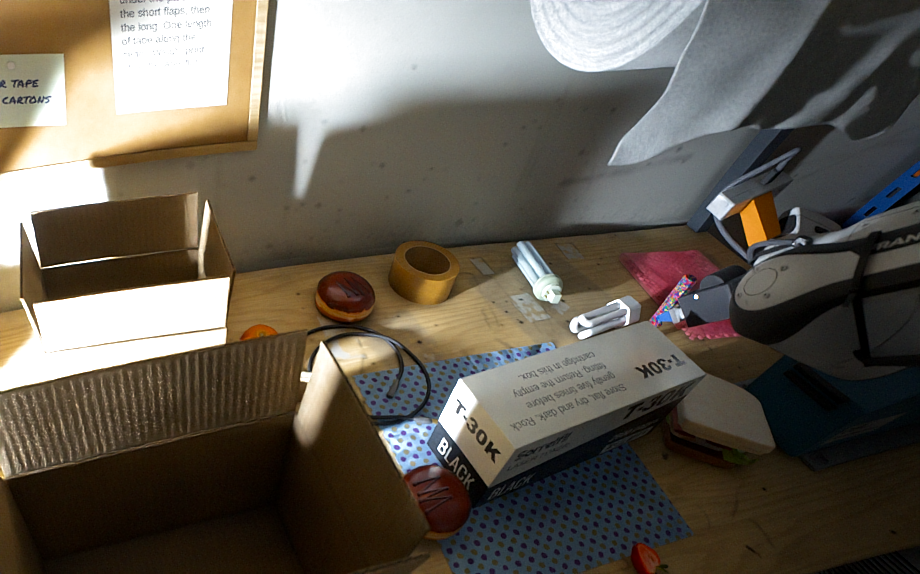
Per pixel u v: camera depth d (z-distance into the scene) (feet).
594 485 2.410
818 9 1.499
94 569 2.168
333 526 1.785
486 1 2.240
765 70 1.576
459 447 2.297
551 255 3.314
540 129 2.817
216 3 2.021
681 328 2.999
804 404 2.398
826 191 3.736
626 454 2.505
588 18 1.792
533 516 2.323
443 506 2.167
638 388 2.172
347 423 1.570
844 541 2.276
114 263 2.495
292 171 2.740
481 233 3.337
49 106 2.190
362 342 2.844
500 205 3.189
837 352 1.817
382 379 2.710
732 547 2.252
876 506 2.377
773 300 1.793
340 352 2.803
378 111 2.566
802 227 2.101
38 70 2.068
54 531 2.038
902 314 1.726
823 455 2.481
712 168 3.300
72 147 2.360
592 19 1.781
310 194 2.871
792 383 2.423
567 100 2.706
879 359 1.739
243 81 2.297
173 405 1.699
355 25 2.221
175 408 1.711
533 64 2.513
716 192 3.359
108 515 2.053
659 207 3.473
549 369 2.211
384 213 3.069
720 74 1.565
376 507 1.501
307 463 1.879
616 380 2.192
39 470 1.752
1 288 2.876
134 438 1.757
